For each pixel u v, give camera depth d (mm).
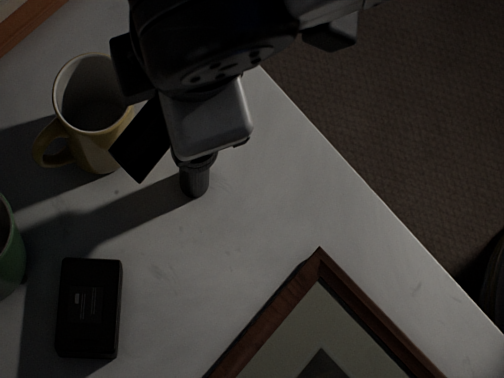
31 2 1077
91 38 1088
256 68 1088
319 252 1002
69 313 962
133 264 1007
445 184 1864
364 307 987
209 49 414
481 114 1916
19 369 966
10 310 984
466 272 1809
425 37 1965
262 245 1021
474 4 1996
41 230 1013
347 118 1897
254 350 970
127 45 570
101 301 968
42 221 1016
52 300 990
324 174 1051
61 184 1031
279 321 981
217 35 413
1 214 971
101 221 1020
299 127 1068
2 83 1065
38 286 994
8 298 988
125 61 569
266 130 1064
